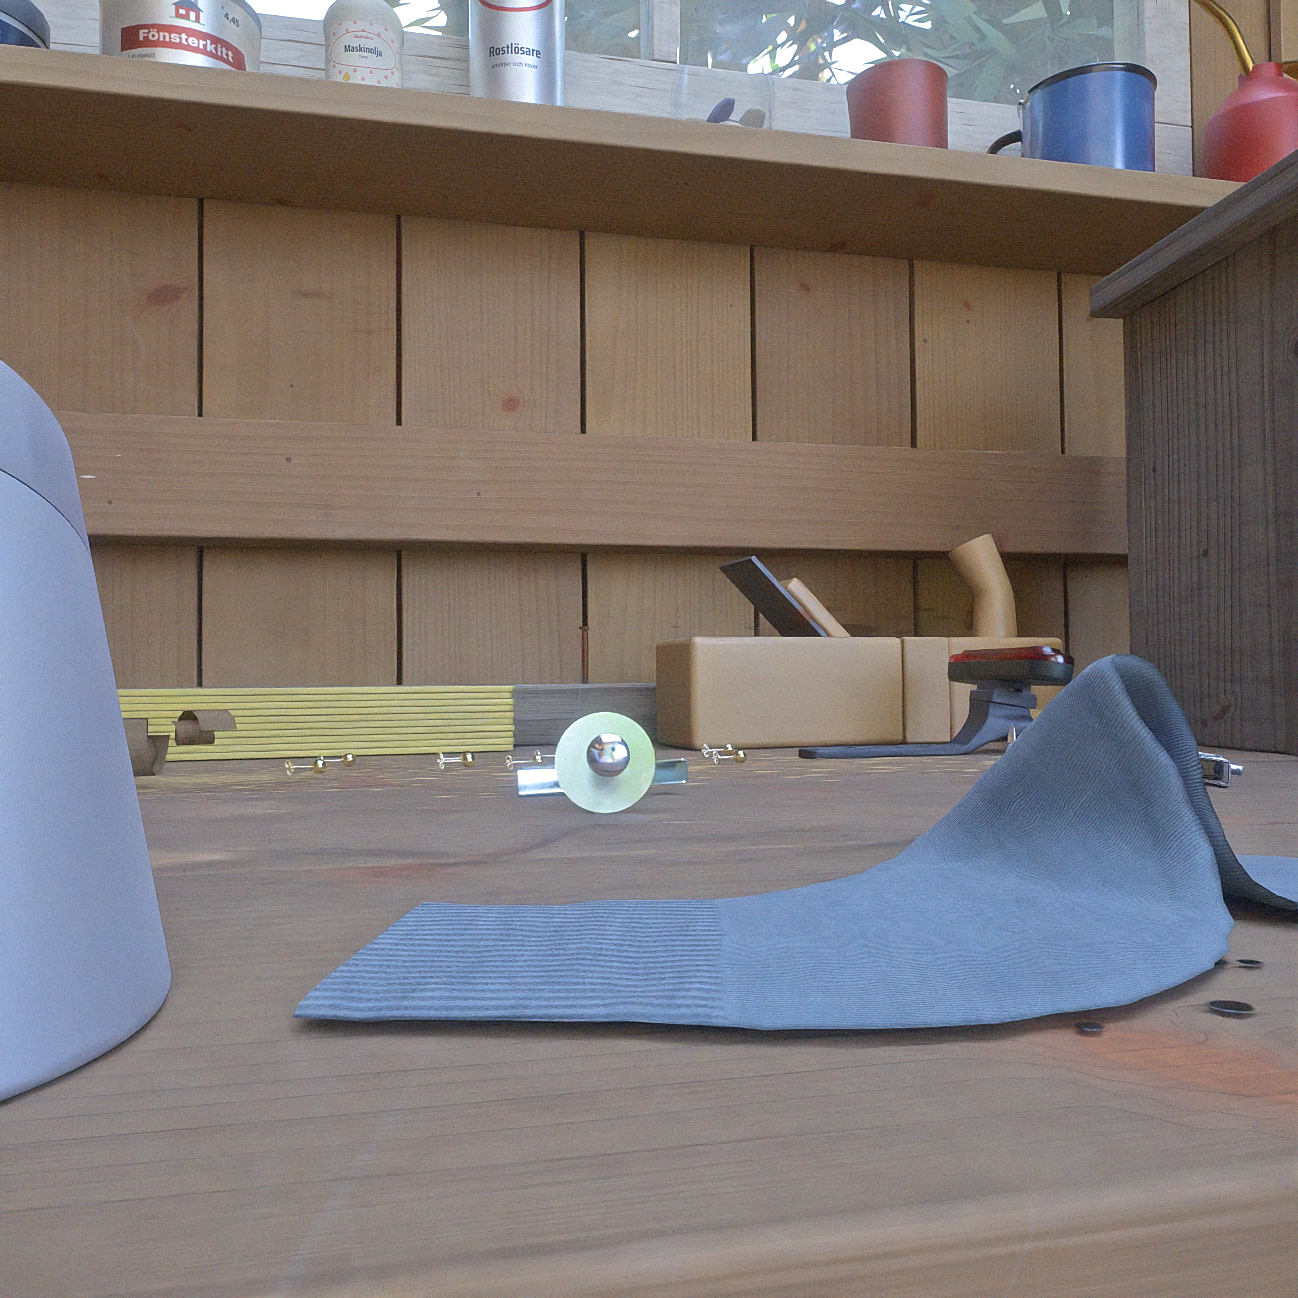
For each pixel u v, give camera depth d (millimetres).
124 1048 109
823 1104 93
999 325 795
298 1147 86
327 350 687
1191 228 527
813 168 637
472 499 659
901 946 136
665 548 696
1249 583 512
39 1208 76
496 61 631
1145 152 709
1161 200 688
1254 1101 93
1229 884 163
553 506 670
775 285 758
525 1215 75
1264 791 340
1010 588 637
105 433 614
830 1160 83
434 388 702
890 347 776
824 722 569
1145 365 595
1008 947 135
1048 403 802
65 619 131
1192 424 554
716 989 118
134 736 365
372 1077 101
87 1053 103
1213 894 156
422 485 653
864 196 675
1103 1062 103
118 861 121
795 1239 72
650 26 749
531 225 713
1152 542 589
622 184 655
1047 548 747
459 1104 94
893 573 771
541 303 719
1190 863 162
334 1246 71
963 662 537
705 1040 110
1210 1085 97
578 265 726
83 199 658
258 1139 87
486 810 308
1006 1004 112
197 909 176
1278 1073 100
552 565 716
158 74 554
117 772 130
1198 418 549
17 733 114
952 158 655
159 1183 80
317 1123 90
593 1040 111
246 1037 112
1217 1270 79
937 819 280
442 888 192
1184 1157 83
